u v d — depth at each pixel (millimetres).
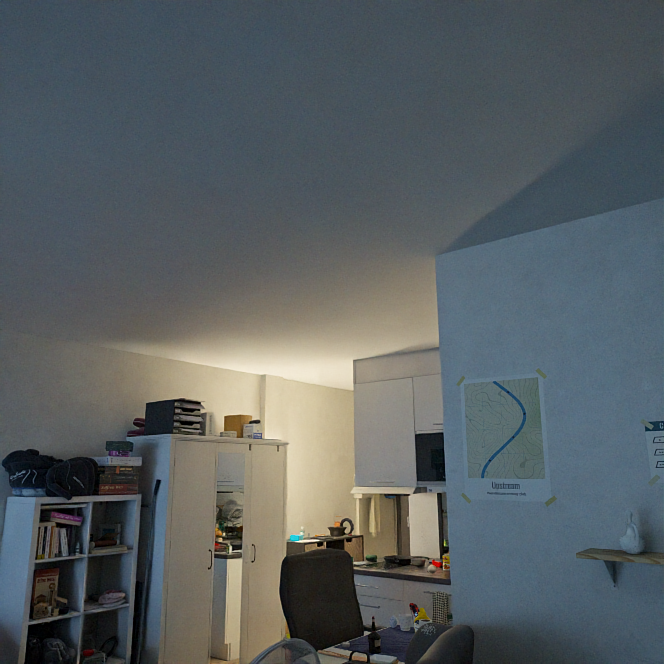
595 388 2270
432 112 1708
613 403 2221
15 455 3897
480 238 2617
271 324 4071
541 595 2256
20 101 1647
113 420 4717
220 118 1730
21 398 4190
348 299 3506
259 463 5103
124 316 3847
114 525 4349
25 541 3750
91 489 4084
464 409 2586
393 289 3324
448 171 2039
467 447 2546
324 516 6510
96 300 3497
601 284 2325
